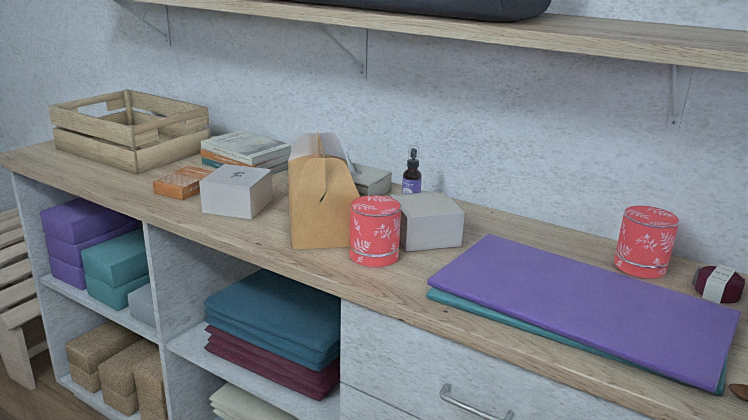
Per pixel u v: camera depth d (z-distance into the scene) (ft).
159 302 5.247
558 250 4.301
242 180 4.650
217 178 4.674
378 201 4.058
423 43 4.883
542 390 3.287
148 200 4.900
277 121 6.013
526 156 4.713
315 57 5.510
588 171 4.487
